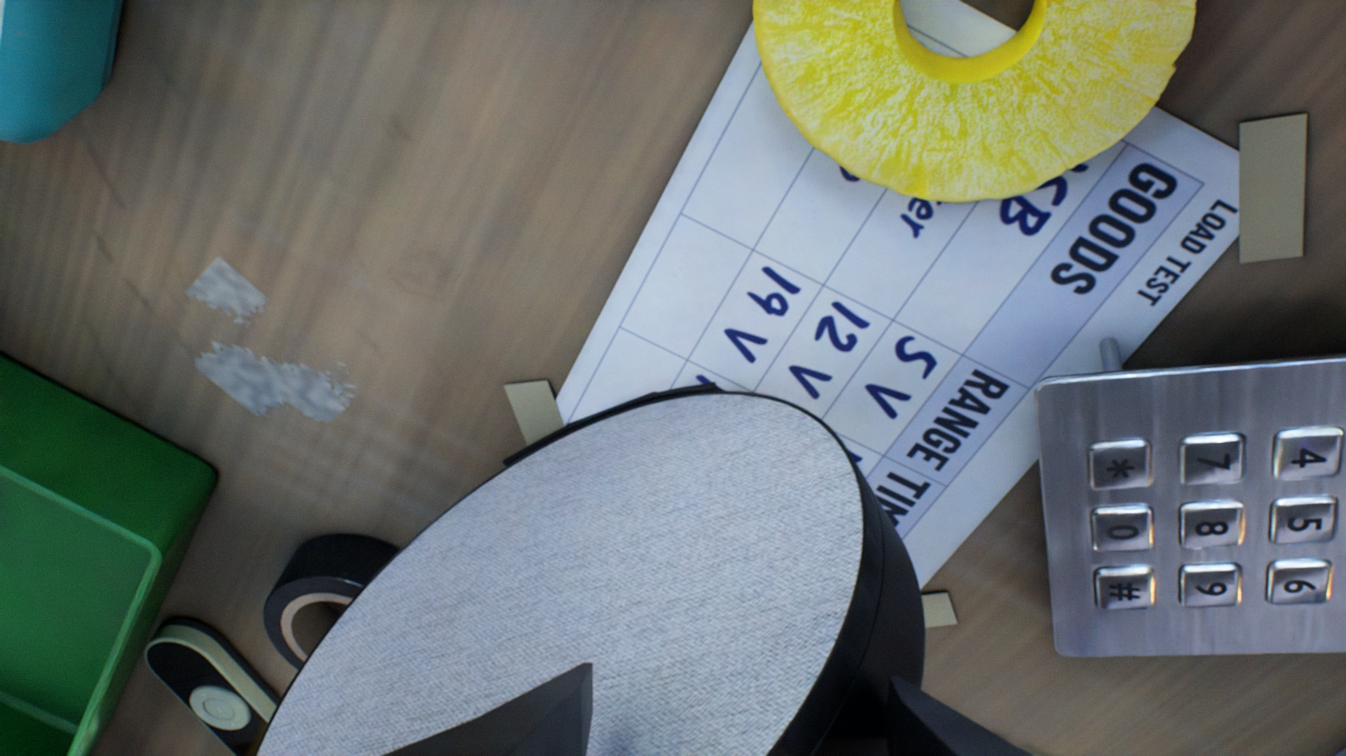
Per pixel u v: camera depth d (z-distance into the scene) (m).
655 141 0.272
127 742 0.450
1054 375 0.287
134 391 0.345
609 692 0.230
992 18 0.243
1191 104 0.246
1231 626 0.299
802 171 0.269
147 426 0.352
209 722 0.413
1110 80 0.235
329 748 0.264
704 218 0.280
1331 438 0.262
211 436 0.350
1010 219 0.267
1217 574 0.288
